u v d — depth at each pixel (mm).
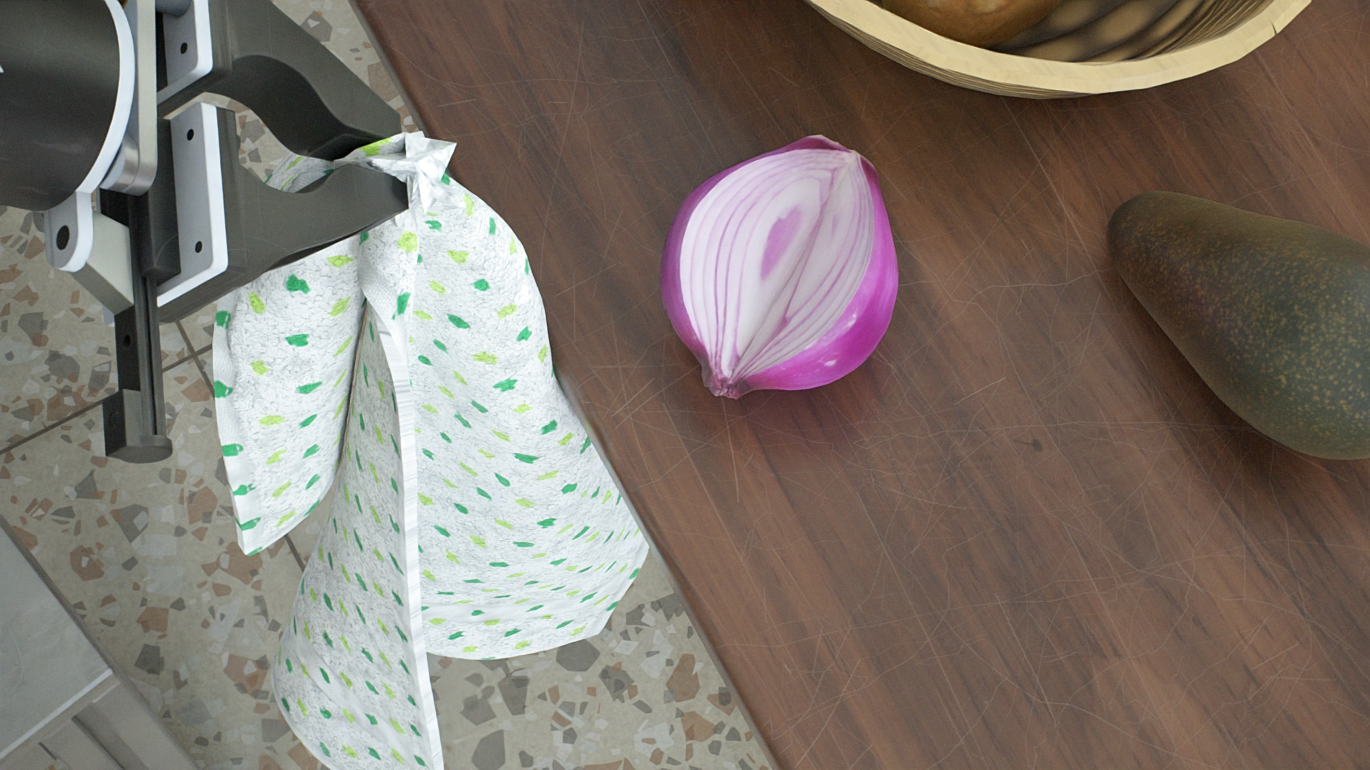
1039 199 963
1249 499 928
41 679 1212
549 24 987
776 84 978
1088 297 951
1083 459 934
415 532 921
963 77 948
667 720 1685
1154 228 922
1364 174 963
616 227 963
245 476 923
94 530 1728
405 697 1033
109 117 722
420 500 1057
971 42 955
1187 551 923
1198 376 942
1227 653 912
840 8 906
